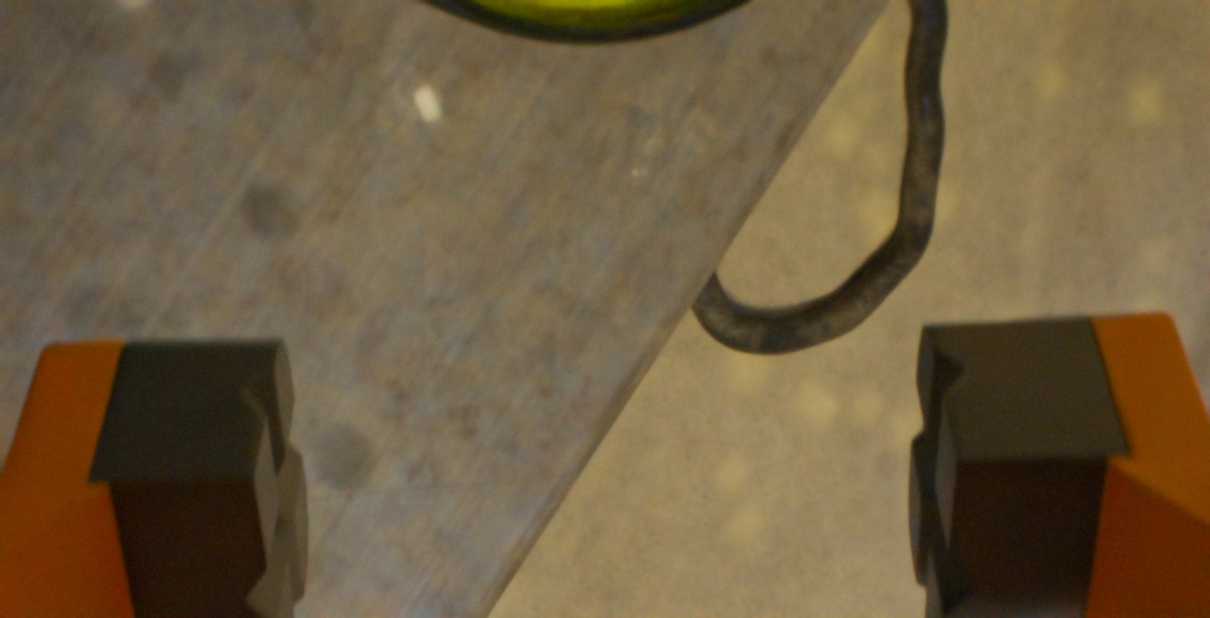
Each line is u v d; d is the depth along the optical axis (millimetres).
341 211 332
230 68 319
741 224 364
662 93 350
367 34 327
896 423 1488
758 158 361
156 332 324
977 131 1457
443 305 343
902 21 1411
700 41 351
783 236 1413
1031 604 137
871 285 1429
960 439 132
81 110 311
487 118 338
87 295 318
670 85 351
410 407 345
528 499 358
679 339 1398
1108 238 1527
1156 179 1532
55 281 316
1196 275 1569
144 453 135
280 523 147
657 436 1409
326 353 336
